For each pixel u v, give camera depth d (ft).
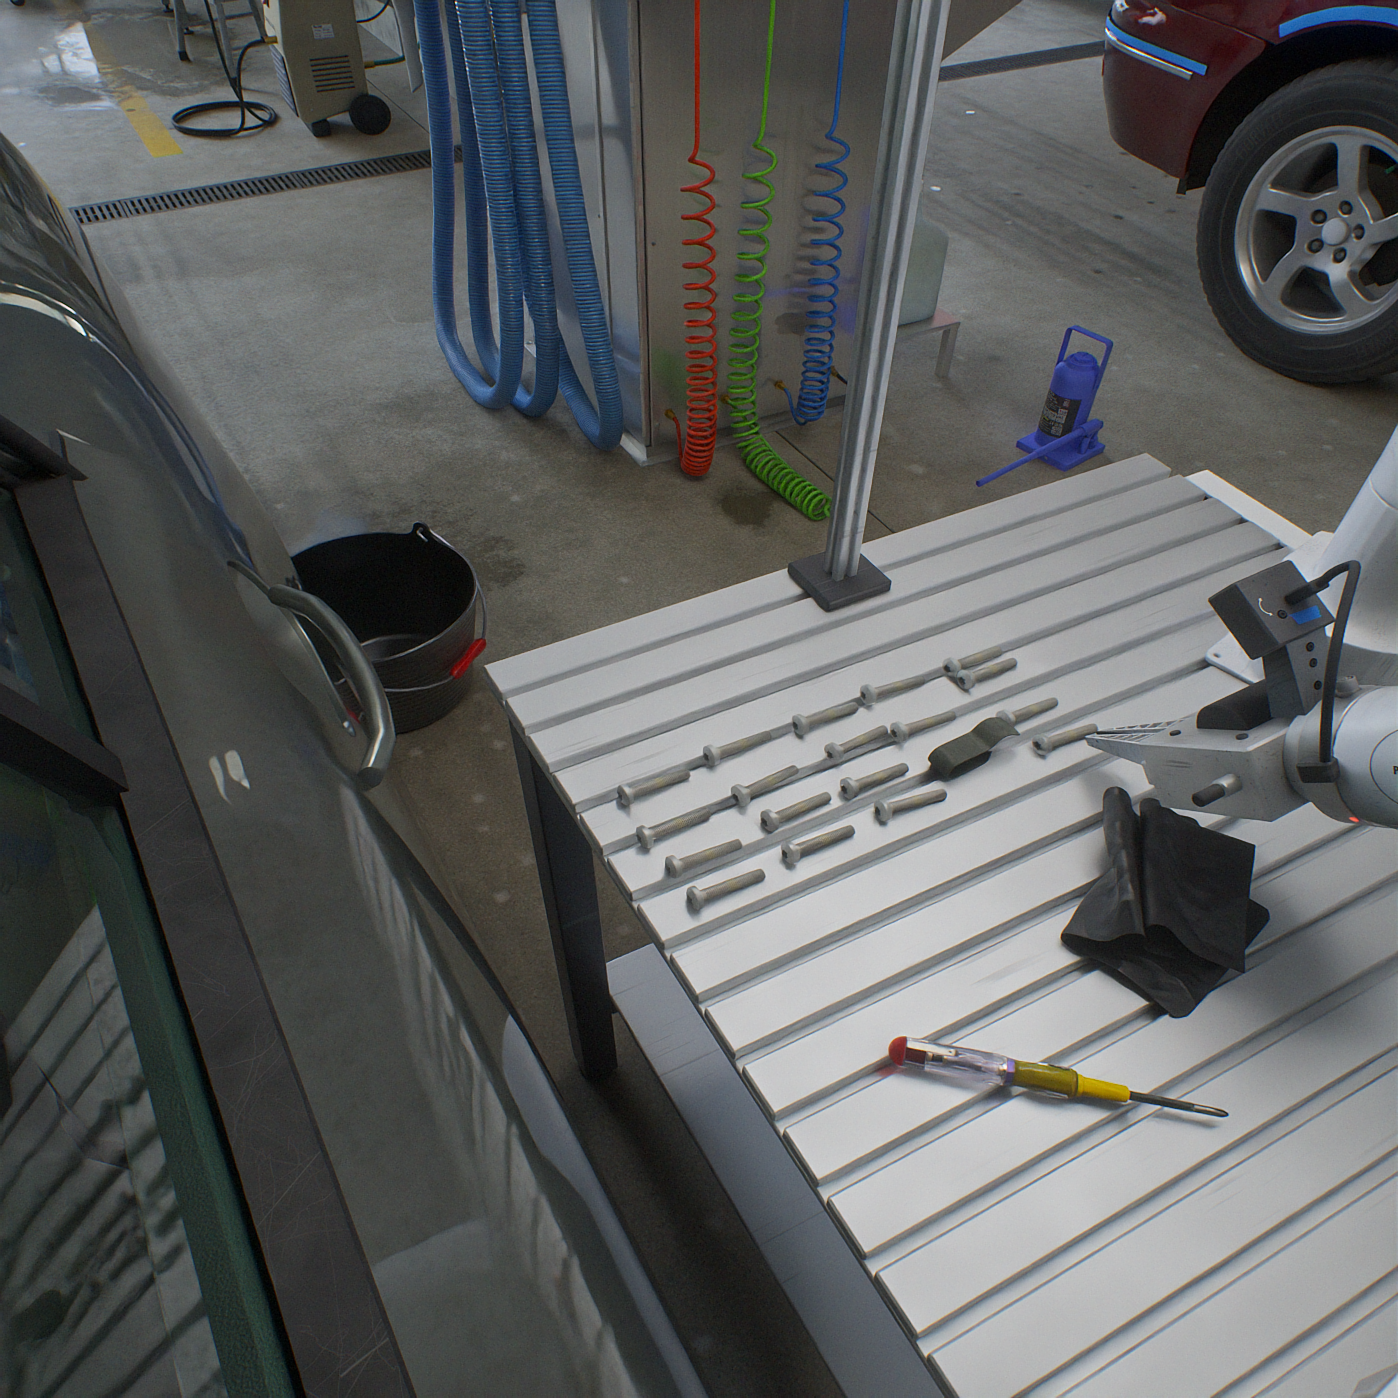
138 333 3.140
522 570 6.920
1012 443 7.987
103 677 1.723
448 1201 1.337
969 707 2.674
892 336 2.387
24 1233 2.546
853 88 6.474
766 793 2.507
